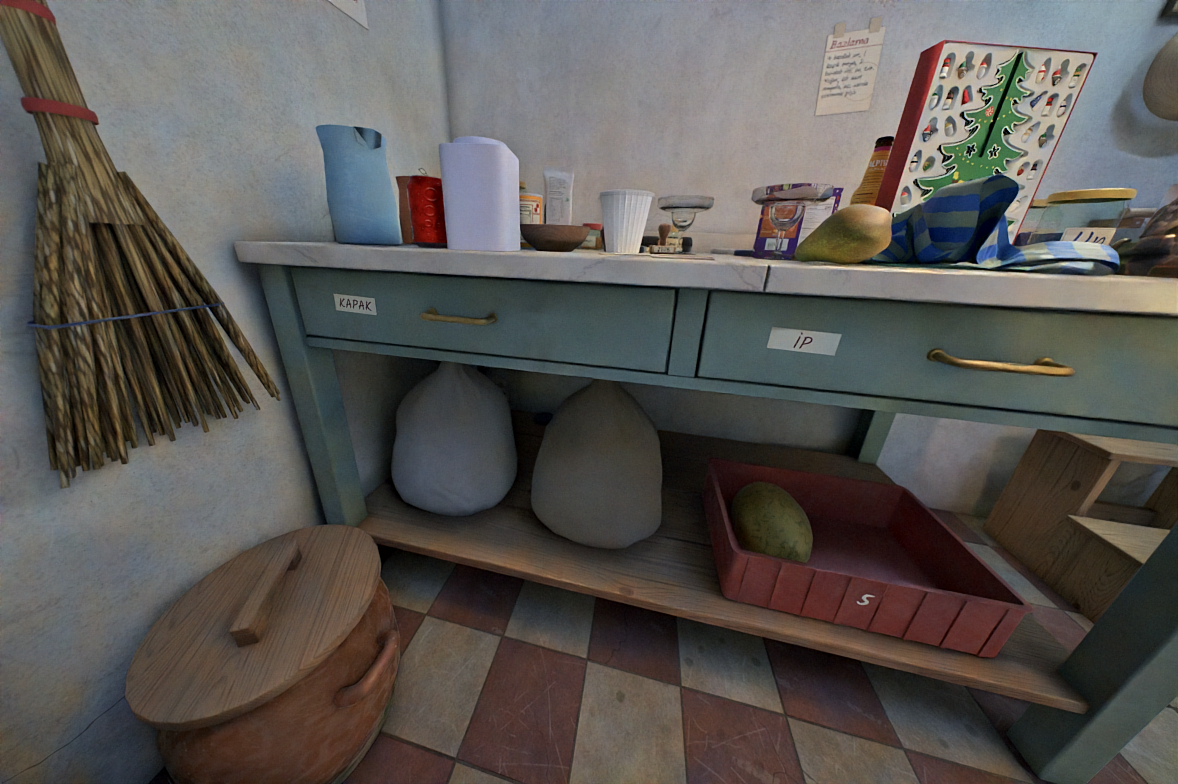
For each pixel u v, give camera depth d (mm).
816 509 880
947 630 586
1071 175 860
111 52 438
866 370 444
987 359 411
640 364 510
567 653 741
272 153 632
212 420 583
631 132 1038
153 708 381
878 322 424
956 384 427
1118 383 391
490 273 486
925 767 594
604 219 643
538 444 1163
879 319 423
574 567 726
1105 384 394
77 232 376
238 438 625
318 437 705
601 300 491
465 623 792
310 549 579
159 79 482
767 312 448
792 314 442
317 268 582
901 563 756
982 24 811
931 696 690
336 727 475
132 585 507
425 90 1017
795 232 666
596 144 1069
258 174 613
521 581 894
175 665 419
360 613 490
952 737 632
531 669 711
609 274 450
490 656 730
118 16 441
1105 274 368
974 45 513
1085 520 874
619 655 740
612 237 638
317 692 455
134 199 419
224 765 406
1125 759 612
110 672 494
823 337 443
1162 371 379
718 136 994
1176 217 398
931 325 413
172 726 372
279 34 624
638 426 752
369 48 813
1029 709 606
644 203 611
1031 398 414
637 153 1053
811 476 855
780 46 902
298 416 698
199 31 518
